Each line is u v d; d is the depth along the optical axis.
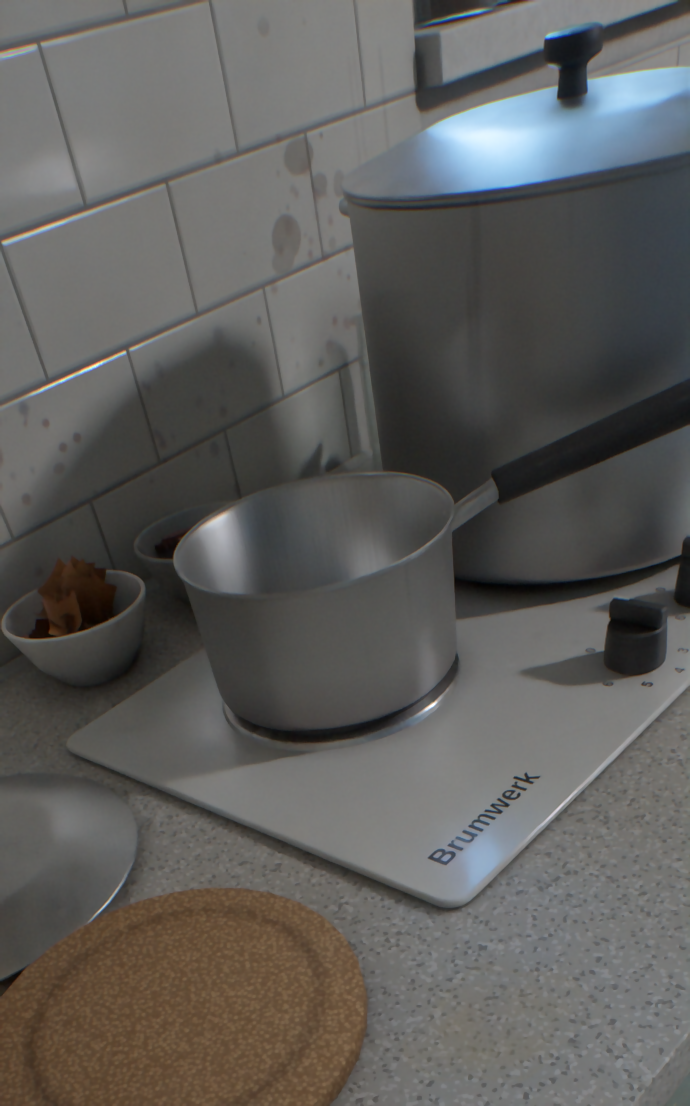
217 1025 0.412
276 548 0.602
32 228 0.590
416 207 0.494
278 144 0.687
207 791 0.544
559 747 0.516
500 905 0.450
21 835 0.512
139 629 0.648
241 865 0.503
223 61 0.633
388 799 0.510
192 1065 0.399
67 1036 0.423
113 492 0.707
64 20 0.556
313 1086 0.381
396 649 0.516
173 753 0.577
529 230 0.478
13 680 0.692
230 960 0.439
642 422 0.508
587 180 0.458
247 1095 0.384
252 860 0.504
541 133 0.480
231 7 0.622
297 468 0.827
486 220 0.481
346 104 0.714
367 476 0.572
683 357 0.524
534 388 0.532
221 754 0.567
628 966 0.411
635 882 0.445
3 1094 0.406
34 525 0.672
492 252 0.491
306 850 0.497
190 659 0.655
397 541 0.591
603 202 0.465
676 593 0.594
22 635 0.659
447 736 0.541
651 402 0.506
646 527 0.591
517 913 0.444
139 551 0.688
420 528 0.571
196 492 0.761
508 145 0.484
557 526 0.588
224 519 0.571
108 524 0.715
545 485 0.529
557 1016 0.399
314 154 0.712
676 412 0.507
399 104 0.748
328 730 0.552
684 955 0.410
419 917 0.454
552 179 0.459
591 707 0.537
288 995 0.418
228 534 0.578
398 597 0.496
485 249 0.491
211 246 0.682
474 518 0.603
